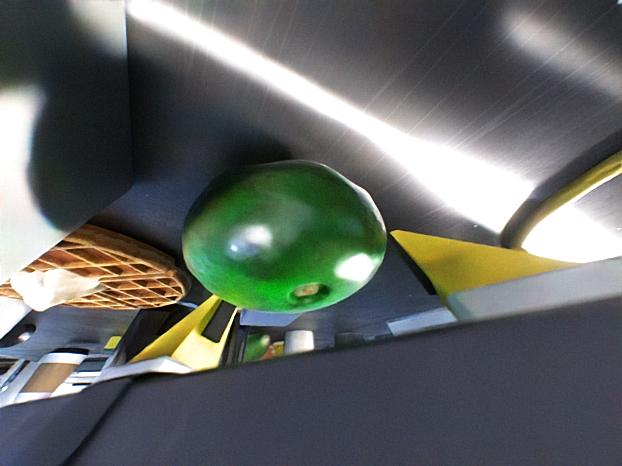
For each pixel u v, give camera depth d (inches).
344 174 4.03
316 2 2.17
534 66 2.69
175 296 8.16
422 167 3.95
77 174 2.44
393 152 3.66
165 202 4.50
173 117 3.07
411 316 13.92
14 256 2.13
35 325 12.92
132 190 4.20
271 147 3.51
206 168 3.82
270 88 2.80
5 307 7.37
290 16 2.25
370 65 2.63
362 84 2.80
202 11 2.20
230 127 3.22
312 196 2.10
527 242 5.73
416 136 3.43
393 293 9.93
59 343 18.40
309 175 2.35
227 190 2.25
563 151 3.75
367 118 3.17
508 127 3.35
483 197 4.67
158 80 2.69
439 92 2.90
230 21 2.27
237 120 3.13
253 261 1.99
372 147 3.57
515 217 5.31
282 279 2.06
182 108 2.97
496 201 4.79
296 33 2.36
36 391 15.15
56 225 2.49
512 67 2.69
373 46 2.48
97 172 2.75
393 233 3.02
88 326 13.54
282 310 2.51
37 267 5.61
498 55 2.58
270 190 2.09
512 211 5.11
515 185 4.40
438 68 2.68
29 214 2.08
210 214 2.14
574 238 6.25
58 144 2.03
